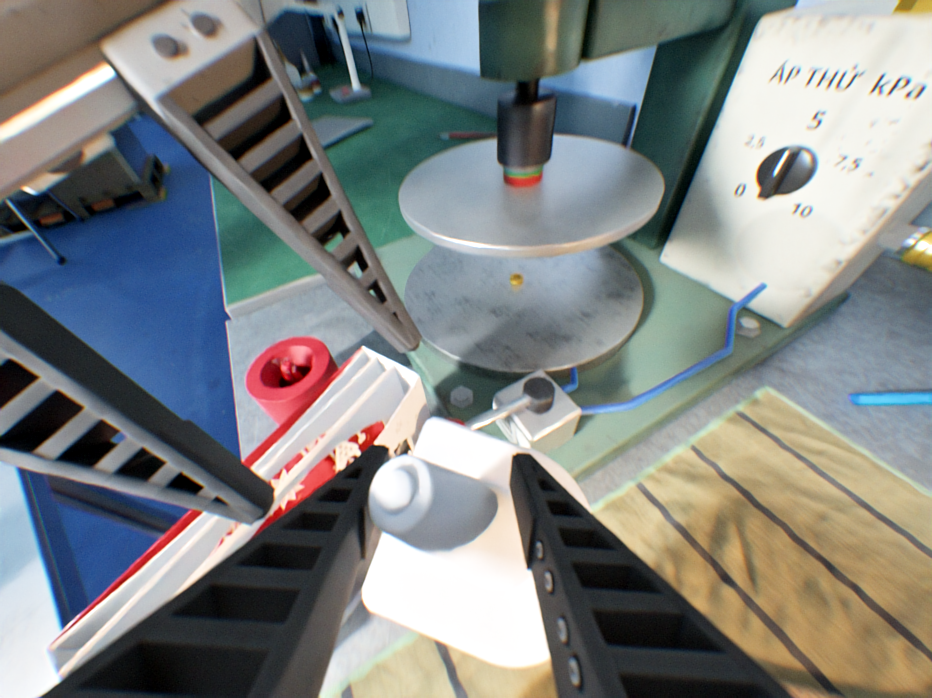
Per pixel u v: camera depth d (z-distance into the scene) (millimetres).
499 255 230
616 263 374
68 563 486
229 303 476
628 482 263
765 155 269
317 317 436
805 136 245
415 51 1164
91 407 61
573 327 317
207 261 2289
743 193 292
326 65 1875
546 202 259
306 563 58
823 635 196
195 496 67
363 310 81
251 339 421
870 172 226
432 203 278
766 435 276
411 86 1253
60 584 449
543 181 283
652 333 322
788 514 238
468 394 288
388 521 64
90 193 2983
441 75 1052
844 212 244
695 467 265
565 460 250
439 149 802
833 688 182
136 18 70
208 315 1886
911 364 305
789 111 247
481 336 322
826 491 245
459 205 270
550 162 308
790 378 308
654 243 398
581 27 208
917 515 229
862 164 227
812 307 299
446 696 195
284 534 59
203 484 67
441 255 421
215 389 1515
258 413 344
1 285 69
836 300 326
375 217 604
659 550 231
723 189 304
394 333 82
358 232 78
